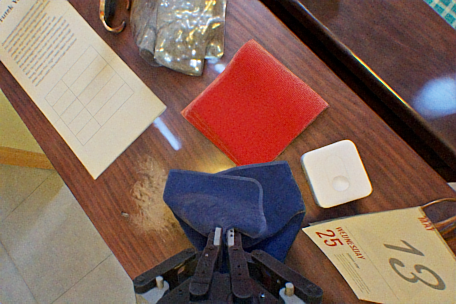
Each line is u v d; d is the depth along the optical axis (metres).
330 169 0.304
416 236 0.186
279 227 0.316
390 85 0.323
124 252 0.383
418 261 0.195
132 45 0.390
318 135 0.323
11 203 1.426
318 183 0.307
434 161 0.347
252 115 0.336
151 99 0.378
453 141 0.305
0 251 1.435
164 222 0.370
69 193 1.336
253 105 0.335
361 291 0.268
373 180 0.307
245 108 0.339
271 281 0.167
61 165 0.415
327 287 0.316
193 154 0.362
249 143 0.338
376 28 0.328
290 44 0.334
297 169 0.328
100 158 0.396
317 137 0.323
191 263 0.191
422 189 0.295
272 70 0.319
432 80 0.312
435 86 0.311
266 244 0.326
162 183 0.371
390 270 0.223
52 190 1.362
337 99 0.319
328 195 0.304
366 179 0.295
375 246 0.224
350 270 0.266
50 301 1.346
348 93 0.316
